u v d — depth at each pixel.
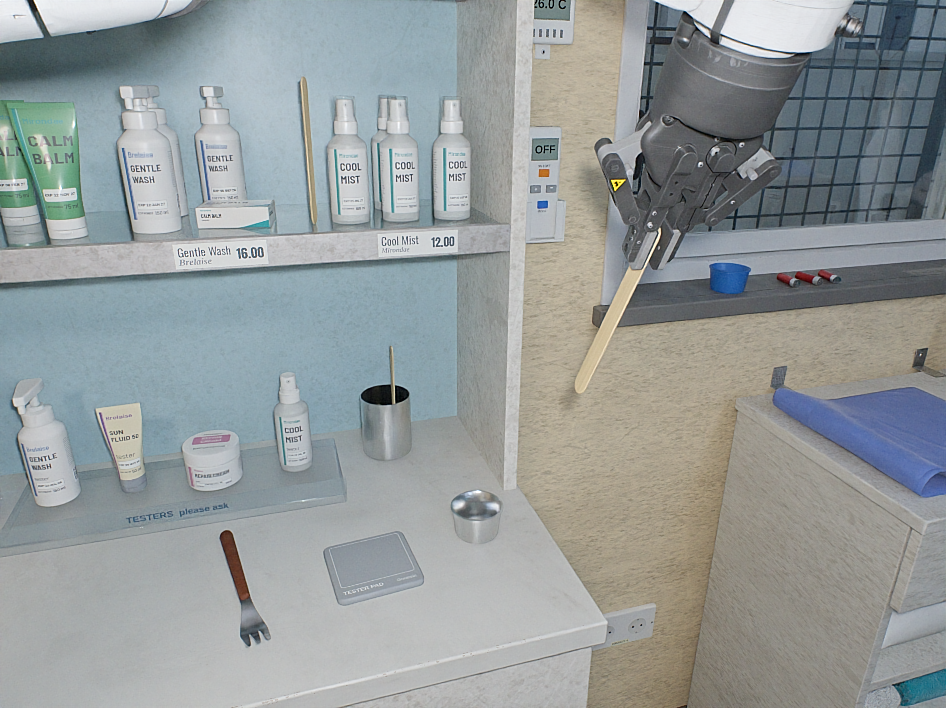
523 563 0.724
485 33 0.744
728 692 1.332
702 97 0.378
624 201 0.445
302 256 0.674
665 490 1.271
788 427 1.104
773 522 1.155
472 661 0.612
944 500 0.913
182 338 0.881
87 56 0.742
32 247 0.606
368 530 0.775
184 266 0.644
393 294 0.945
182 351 0.887
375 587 0.676
